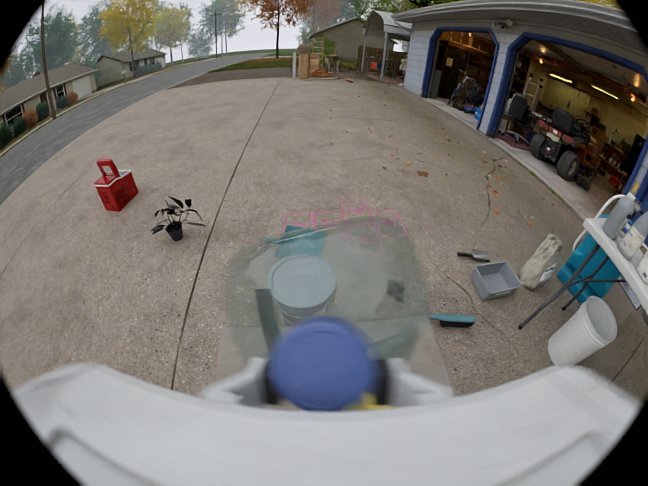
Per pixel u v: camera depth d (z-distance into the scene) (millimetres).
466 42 6176
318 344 84
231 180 2088
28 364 514
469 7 2842
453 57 6131
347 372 81
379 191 2069
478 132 4117
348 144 2839
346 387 79
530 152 3781
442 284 1341
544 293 1265
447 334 1091
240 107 4132
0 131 5361
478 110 4917
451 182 2322
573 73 4647
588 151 2926
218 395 70
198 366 888
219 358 470
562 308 1146
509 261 1500
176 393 58
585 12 943
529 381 56
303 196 1939
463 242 1634
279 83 6489
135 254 1332
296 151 2597
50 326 770
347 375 81
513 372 886
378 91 6227
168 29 30914
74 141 3344
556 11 1327
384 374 92
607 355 792
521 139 4345
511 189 2378
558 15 1379
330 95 5181
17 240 1166
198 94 5534
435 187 2208
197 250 1423
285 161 2398
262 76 8045
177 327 1016
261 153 2528
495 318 1149
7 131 5936
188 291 1188
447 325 1112
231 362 467
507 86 3268
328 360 82
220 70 11233
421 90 6216
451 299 1259
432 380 455
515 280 1263
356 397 78
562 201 2342
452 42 5739
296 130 3134
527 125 3842
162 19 29097
